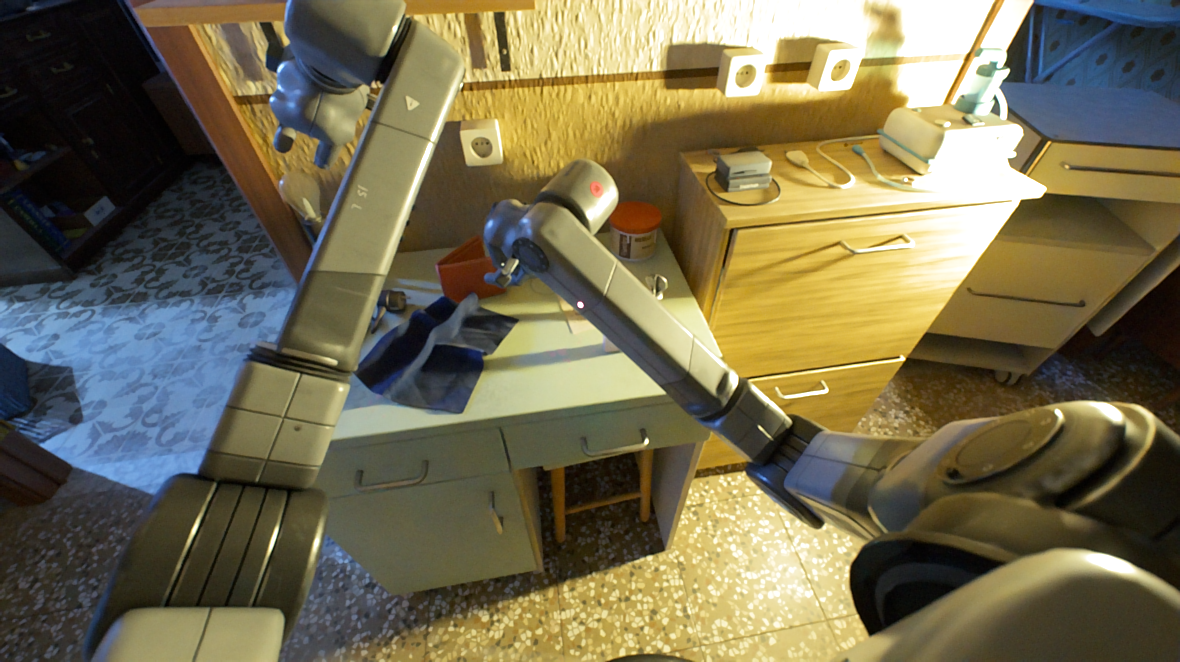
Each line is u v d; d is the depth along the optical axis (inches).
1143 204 48.70
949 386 63.92
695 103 33.35
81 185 91.09
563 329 30.73
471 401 26.53
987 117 31.18
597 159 35.12
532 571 47.26
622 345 20.88
